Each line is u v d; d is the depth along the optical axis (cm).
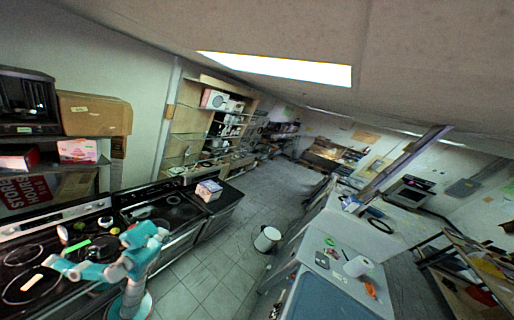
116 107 136.5
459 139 295.2
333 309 119.4
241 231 277.4
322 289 131.6
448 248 278.7
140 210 169.4
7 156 111.8
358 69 82.7
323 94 187.2
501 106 83.1
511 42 39.9
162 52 174.0
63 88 137.5
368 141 619.7
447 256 269.8
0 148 118.1
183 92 210.6
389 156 595.0
